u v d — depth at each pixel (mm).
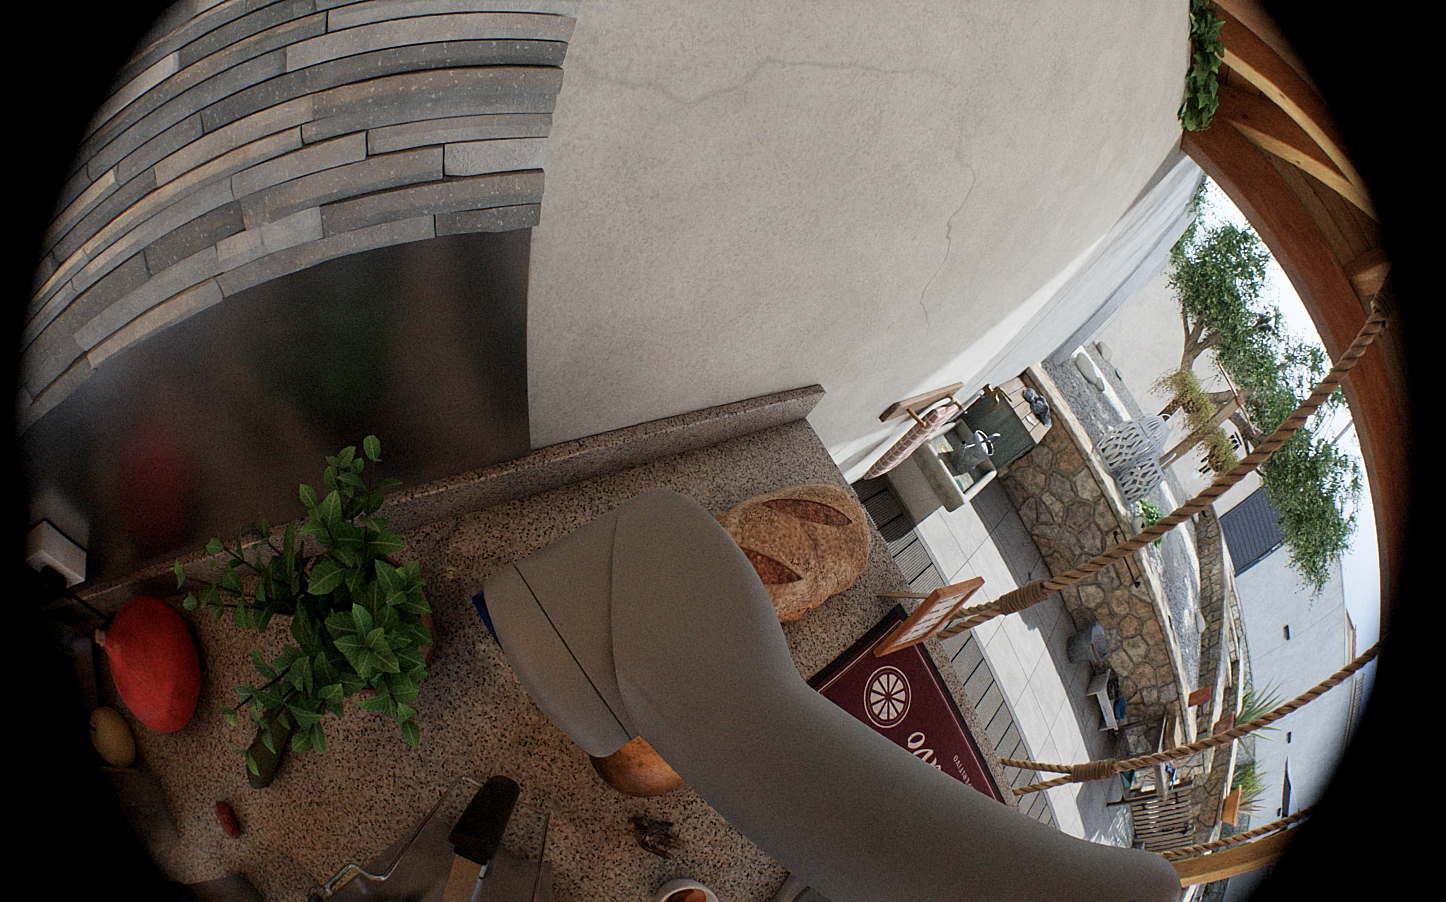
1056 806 1157
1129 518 1733
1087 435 2124
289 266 110
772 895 260
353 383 207
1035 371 2127
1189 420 1568
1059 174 382
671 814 302
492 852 106
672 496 122
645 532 108
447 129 116
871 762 62
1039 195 417
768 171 250
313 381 182
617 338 335
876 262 412
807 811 55
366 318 179
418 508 347
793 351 506
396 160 111
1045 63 191
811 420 778
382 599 209
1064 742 1437
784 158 245
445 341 232
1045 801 1176
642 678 82
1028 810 1134
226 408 136
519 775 278
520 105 126
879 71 193
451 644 326
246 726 148
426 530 377
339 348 180
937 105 233
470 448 339
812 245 344
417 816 206
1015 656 1694
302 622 164
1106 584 1790
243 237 80
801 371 568
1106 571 1796
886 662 475
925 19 153
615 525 110
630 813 291
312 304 146
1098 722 1592
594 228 232
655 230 257
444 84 94
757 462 595
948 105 234
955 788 54
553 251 232
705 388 481
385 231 136
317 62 51
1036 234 529
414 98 92
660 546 105
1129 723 1417
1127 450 1800
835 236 345
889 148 266
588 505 470
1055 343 2042
